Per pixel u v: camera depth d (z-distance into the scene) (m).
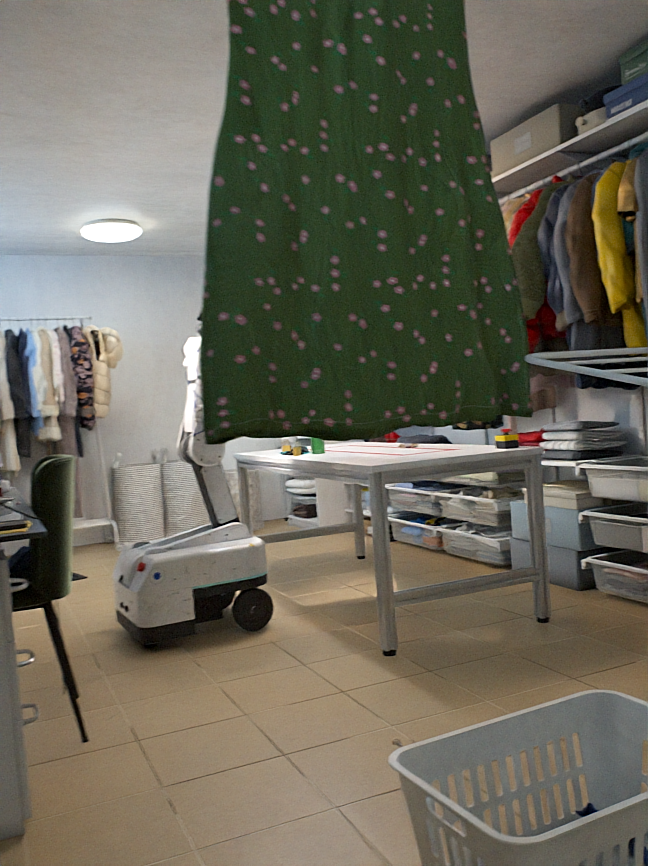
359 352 1.175
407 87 1.214
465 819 1.236
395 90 1.192
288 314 1.142
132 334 6.299
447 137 1.250
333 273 1.157
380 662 2.833
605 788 1.676
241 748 2.194
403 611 3.497
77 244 5.755
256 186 1.121
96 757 2.208
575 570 3.611
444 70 1.245
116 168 4.111
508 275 1.296
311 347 1.161
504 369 1.320
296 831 1.740
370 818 1.770
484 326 1.297
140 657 3.115
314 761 2.078
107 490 5.941
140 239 5.750
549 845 1.181
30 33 2.645
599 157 3.374
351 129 1.170
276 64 1.133
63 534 2.312
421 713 2.342
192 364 3.479
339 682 2.659
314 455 3.729
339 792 1.901
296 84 1.147
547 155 3.497
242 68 1.115
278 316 1.133
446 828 1.323
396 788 1.899
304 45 1.146
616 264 2.988
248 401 1.100
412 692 2.516
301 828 1.750
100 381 5.705
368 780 1.950
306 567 4.638
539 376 3.702
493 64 3.178
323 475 3.302
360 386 1.174
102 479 6.210
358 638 3.146
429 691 2.514
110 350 5.784
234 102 1.107
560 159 3.573
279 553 5.162
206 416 1.121
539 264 3.309
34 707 2.029
